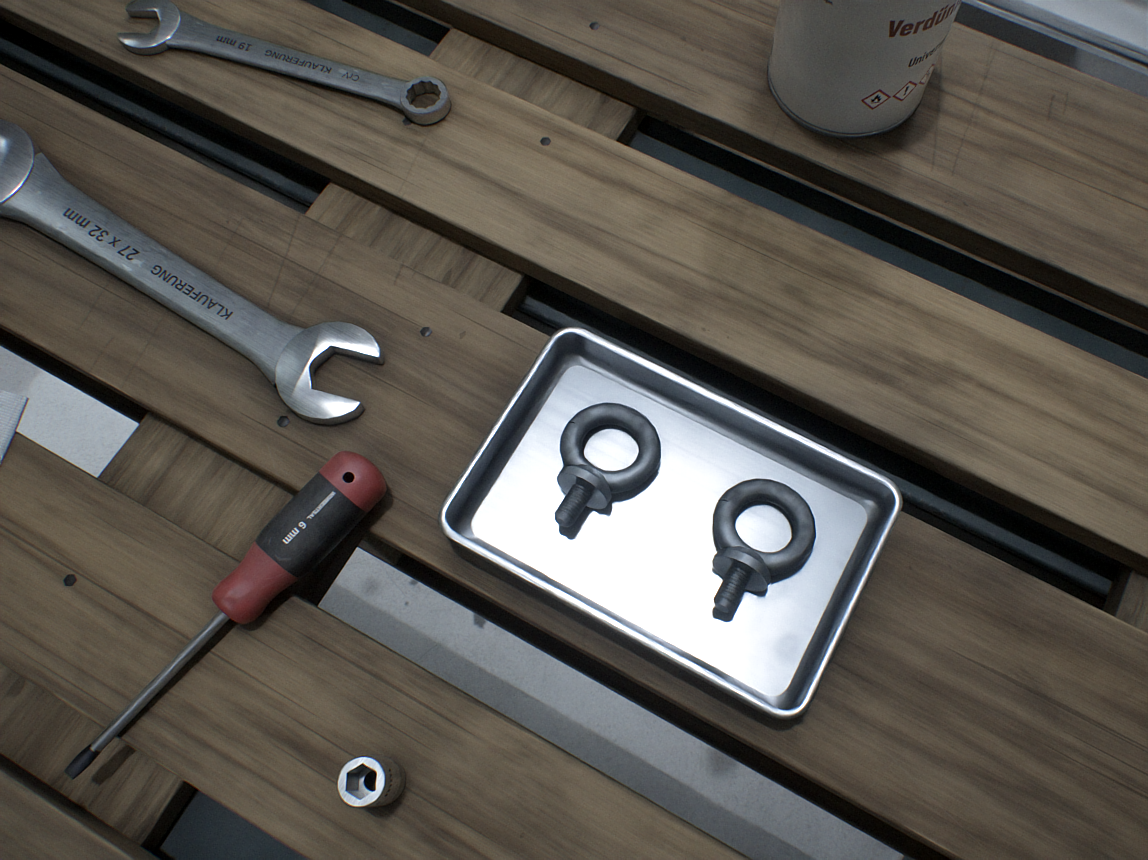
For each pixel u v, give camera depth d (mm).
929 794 451
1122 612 503
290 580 472
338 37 615
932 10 492
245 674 472
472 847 443
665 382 503
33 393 1593
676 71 604
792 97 576
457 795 452
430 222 580
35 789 458
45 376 1604
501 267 579
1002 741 459
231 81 603
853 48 515
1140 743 458
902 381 527
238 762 457
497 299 571
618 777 1373
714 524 479
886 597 484
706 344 536
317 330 529
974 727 461
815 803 565
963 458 511
